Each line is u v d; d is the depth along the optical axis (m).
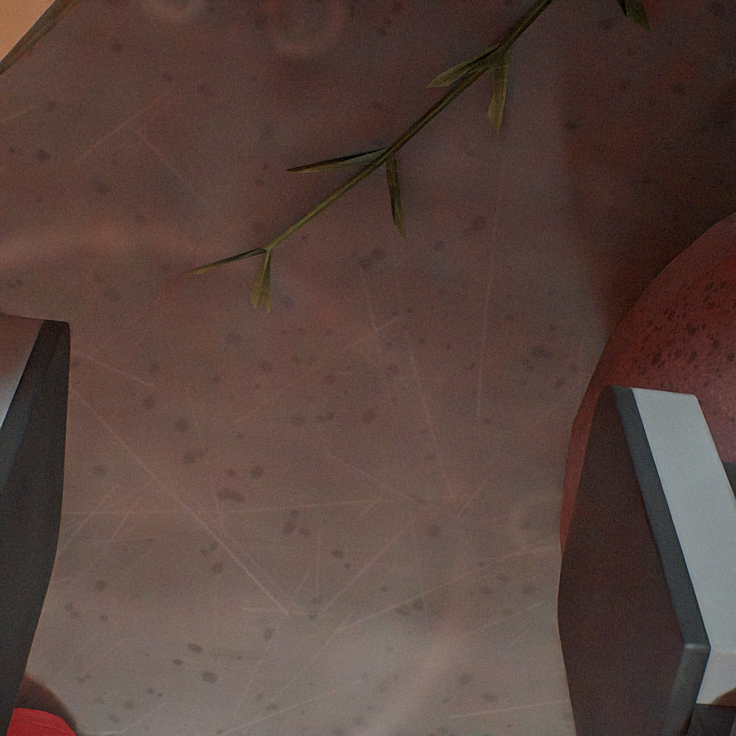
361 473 0.198
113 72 0.177
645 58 0.176
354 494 0.199
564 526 0.165
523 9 0.174
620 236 0.185
